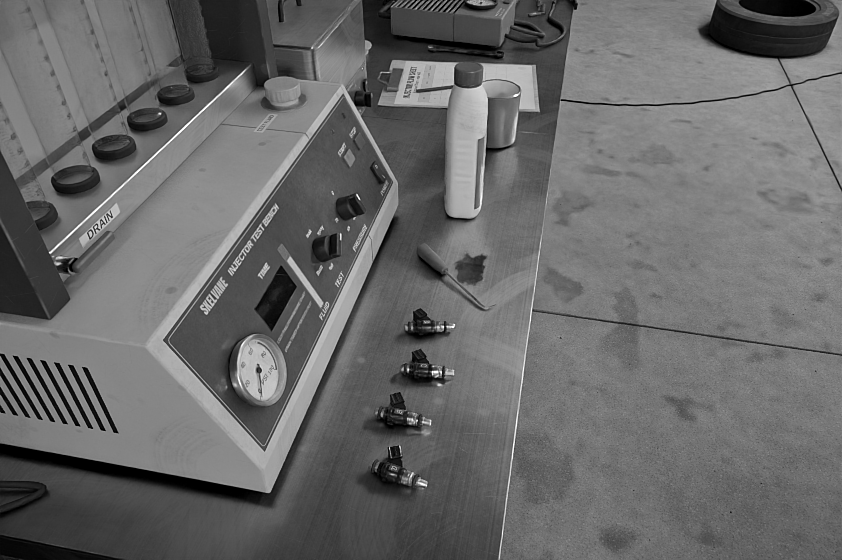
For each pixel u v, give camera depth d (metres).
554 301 2.220
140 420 0.604
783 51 3.765
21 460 0.686
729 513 1.629
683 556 1.545
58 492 0.658
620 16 4.363
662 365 1.999
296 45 0.977
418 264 0.932
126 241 0.639
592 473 1.711
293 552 0.609
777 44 3.748
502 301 0.872
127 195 0.662
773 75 3.625
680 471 1.717
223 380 0.596
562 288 2.271
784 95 3.433
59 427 0.641
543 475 1.706
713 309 2.190
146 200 0.693
